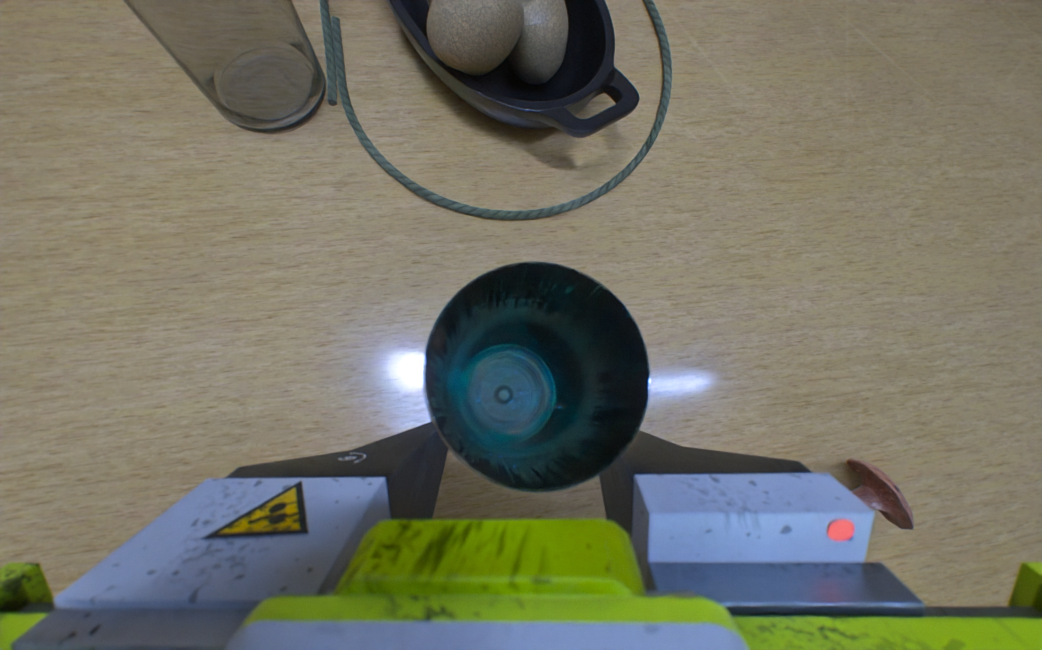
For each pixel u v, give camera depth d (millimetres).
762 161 276
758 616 61
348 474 86
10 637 62
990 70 318
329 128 248
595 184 259
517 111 226
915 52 314
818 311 256
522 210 245
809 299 257
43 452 195
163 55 246
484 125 259
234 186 233
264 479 82
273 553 63
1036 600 66
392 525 51
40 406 199
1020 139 306
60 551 187
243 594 56
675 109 278
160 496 196
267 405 210
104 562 62
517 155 257
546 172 257
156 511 195
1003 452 248
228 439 205
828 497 71
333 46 257
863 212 276
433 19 199
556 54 237
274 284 224
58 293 211
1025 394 259
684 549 70
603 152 265
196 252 223
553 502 214
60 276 213
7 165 222
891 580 66
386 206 241
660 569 69
